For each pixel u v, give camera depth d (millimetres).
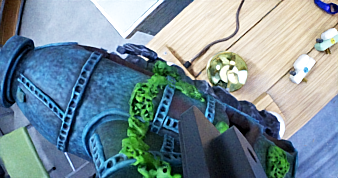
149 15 455
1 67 76
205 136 56
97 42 1287
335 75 402
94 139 77
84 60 87
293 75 400
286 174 88
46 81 80
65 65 83
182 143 57
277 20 414
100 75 86
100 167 65
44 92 79
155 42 471
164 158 69
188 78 131
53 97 79
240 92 453
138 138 72
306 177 1160
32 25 1371
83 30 1294
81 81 82
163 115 88
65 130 80
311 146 1128
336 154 1098
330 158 1110
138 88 88
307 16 398
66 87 80
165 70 125
